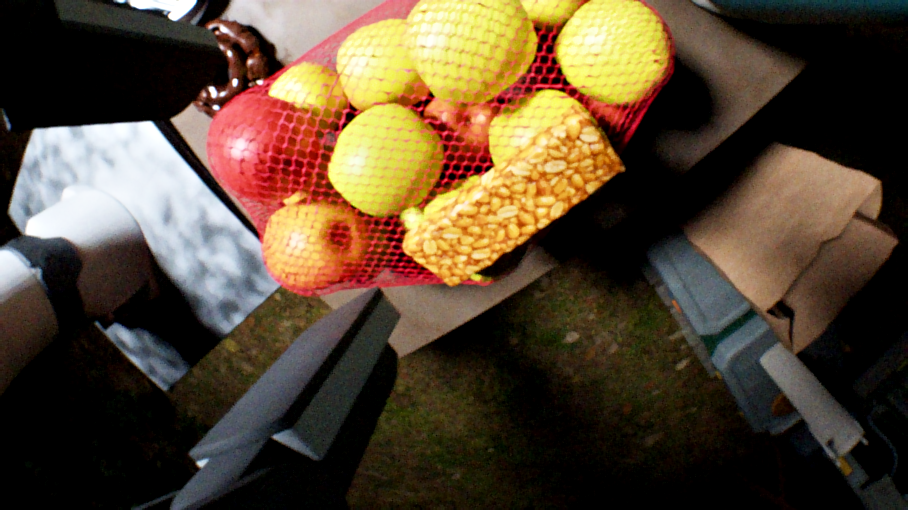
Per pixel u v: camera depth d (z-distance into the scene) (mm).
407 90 277
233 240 385
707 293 818
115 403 1381
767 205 545
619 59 207
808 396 660
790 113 1172
